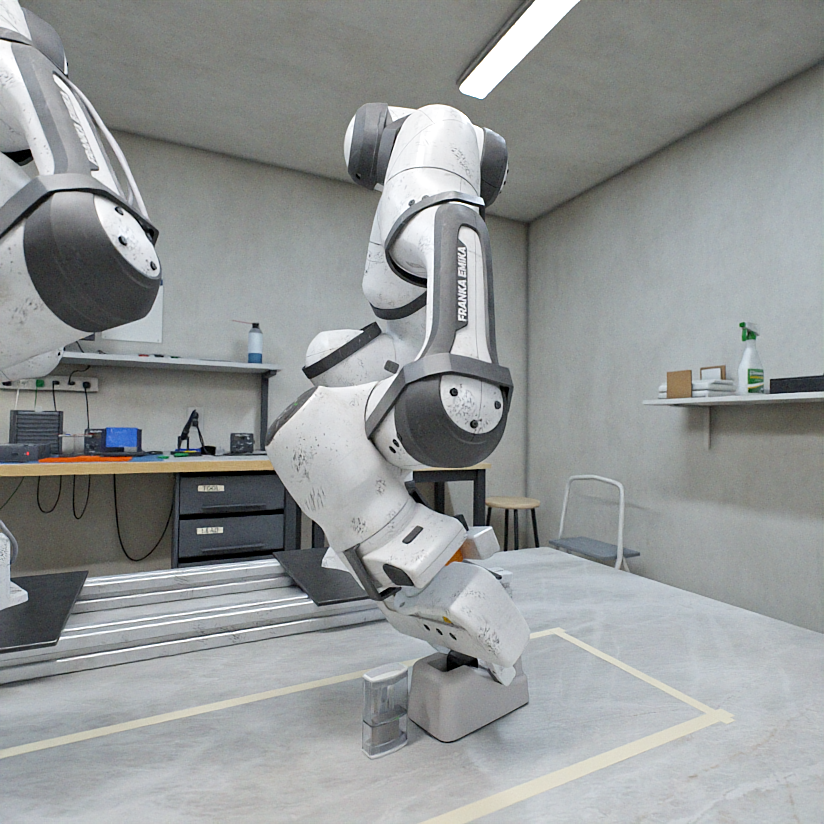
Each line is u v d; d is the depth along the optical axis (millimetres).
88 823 357
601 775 413
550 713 502
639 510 2508
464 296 450
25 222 341
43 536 2184
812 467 1844
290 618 687
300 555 914
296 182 2687
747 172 2076
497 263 3232
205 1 1618
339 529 452
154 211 2394
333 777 407
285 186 2662
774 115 1988
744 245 2080
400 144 566
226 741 451
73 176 361
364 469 448
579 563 1060
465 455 418
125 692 531
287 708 505
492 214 3211
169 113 2205
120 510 2309
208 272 2491
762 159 2025
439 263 461
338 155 2531
